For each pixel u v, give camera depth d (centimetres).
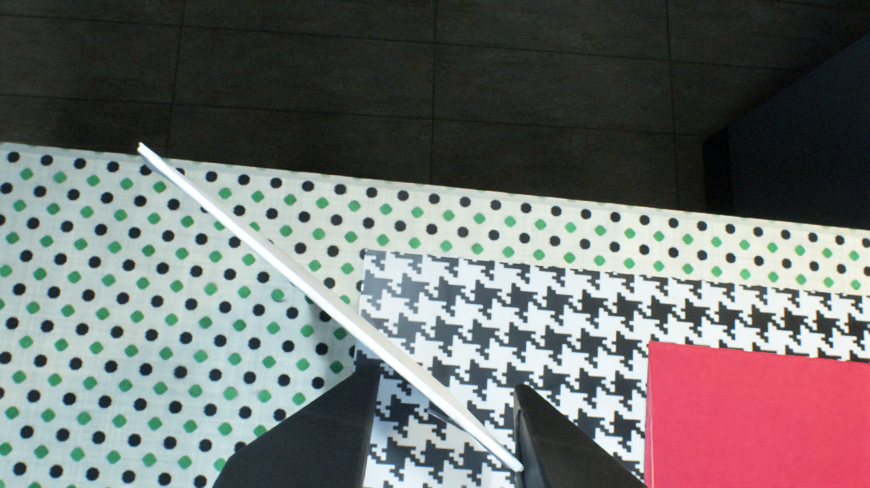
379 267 37.1
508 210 38.9
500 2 124.9
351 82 118.3
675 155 122.4
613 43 125.7
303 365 35.8
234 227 14.0
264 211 37.3
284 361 35.8
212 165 37.5
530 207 39.1
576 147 120.4
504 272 37.8
